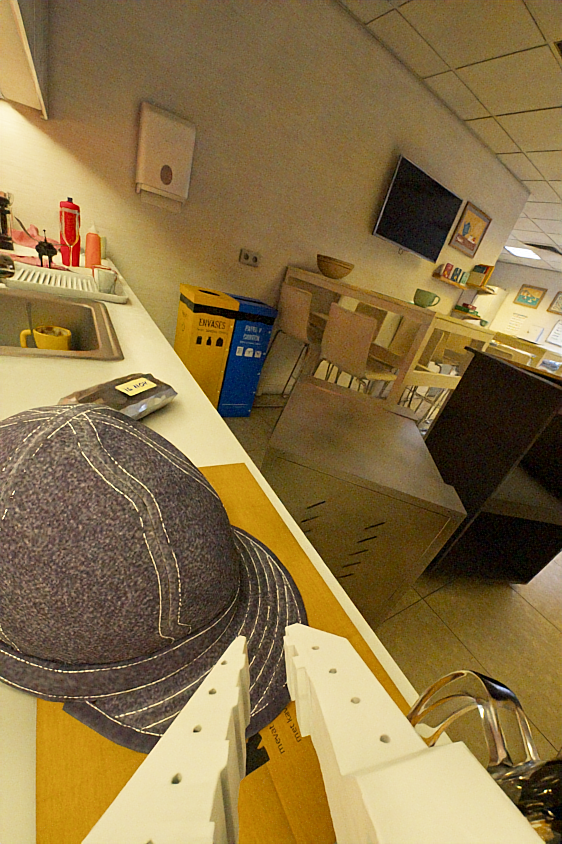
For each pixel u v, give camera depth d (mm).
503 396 1259
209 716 64
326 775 62
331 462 770
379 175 2349
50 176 1533
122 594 146
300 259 2426
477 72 1850
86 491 147
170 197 1755
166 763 54
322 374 3217
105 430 165
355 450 873
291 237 2298
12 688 163
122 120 1544
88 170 1590
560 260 5266
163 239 1925
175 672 176
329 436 905
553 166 2584
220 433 451
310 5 1616
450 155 2536
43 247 1017
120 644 152
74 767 142
